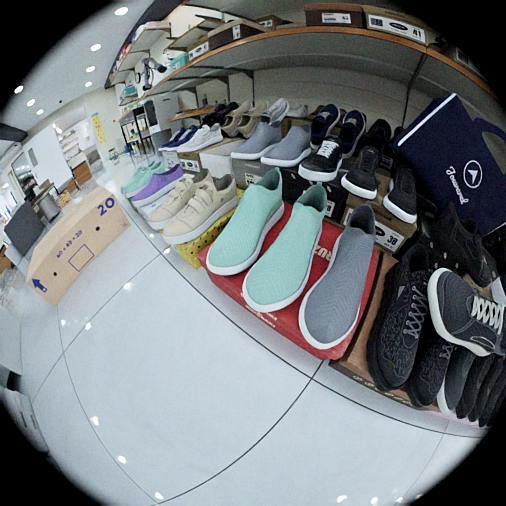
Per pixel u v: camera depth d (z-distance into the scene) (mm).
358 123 444
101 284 455
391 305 225
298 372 301
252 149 457
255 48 375
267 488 104
